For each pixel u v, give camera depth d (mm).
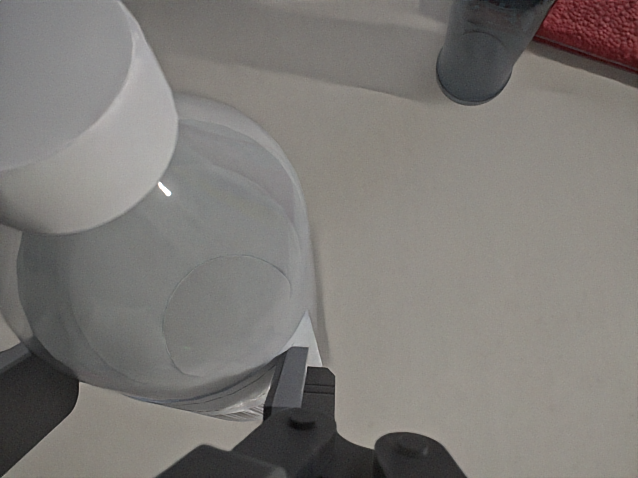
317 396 114
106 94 61
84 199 66
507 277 289
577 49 285
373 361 294
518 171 292
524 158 292
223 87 315
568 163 289
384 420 291
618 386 279
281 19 314
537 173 291
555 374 283
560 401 281
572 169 289
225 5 318
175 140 78
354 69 307
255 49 314
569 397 281
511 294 288
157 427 305
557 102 292
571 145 290
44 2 66
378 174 301
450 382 288
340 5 310
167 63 320
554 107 292
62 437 311
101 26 65
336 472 86
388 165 300
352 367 295
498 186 293
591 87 291
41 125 59
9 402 109
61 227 70
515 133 294
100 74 62
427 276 294
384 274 296
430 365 290
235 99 313
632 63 279
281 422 91
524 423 283
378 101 304
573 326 283
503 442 283
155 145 71
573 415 280
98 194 67
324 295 299
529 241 289
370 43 307
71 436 310
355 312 297
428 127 299
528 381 284
